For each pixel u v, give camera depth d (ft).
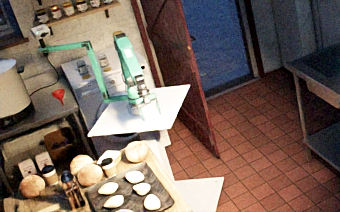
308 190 12.428
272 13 17.755
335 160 12.225
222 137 15.121
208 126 13.728
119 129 10.692
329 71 12.798
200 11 25.679
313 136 13.255
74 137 14.395
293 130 14.846
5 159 14.620
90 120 13.740
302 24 16.498
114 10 15.092
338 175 12.745
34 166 13.574
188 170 13.939
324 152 12.574
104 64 13.936
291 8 16.475
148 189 8.420
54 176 9.048
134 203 8.305
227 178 13.353
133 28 15.530
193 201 12.686
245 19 17.310
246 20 17.340
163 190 8.448
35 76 14.503
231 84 18.051
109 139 14.032
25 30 14.078
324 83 11.136
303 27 16.552
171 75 15.165
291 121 15.290
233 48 20.875
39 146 15.053
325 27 16.276
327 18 15.980
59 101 13.543
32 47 14.297
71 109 13.067
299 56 17.169
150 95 9.617
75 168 9.051
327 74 12.792
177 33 13.104
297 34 16.740
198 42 22.061
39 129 15.065
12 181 13.647
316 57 12.495
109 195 8.599
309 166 13.248
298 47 17.003
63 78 14.862
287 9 16.744
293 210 11.894
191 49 12.738
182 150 14.851
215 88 17.977
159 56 15.588
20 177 13.756
